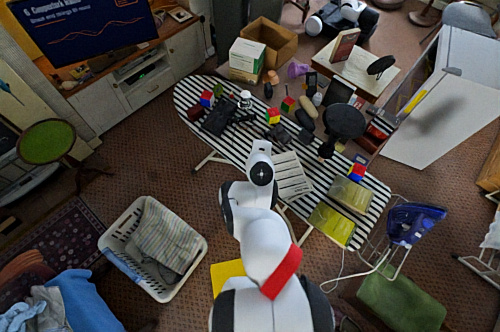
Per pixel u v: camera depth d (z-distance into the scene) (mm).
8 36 1215
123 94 1949
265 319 390
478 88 1356
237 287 701
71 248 1665
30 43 1675
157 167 1978
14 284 1550
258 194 725
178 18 2001
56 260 1626
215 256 1685
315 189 1096
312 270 1667
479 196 1969
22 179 1673
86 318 1188
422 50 2783
